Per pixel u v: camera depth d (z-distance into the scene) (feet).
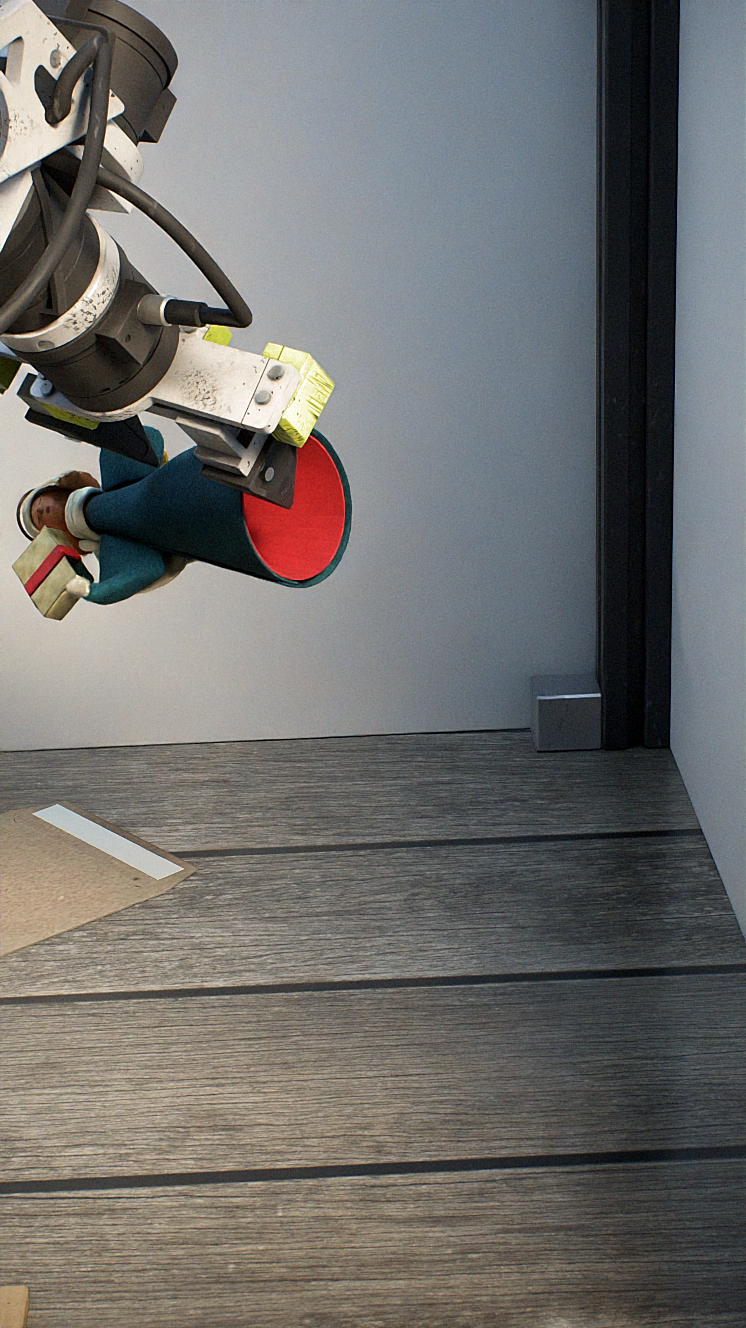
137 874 4.564
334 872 4.552
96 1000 4.137
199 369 3.216
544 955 4.236
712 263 4.292
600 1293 3.355
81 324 3.091
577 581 5.031
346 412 4.887
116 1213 3.562
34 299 3.035
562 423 4.914
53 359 3.132
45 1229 3.531
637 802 4.793
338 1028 4.029
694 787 4.738
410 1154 3.681
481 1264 3.423
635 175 4.647
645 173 4.647
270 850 4.644
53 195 3.004
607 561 4.880
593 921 4.345
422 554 4.997
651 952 4.235
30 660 5.039
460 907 4.409
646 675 4.971
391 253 4.781
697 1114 3.760
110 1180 3.641
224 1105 3.822
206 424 3.214
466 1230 3.498
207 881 4.533
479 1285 3.379
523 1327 3.291
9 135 2.847
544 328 4.846
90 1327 3.318
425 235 4.772
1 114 2.824
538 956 4.233
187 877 4.550
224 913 4.414
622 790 4.846
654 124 4.586
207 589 5.003
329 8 4.616
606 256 4.670
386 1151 3.690
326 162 4.715
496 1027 4.017
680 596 4.807
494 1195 3.576
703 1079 3.852
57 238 2.767
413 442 4.914
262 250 4.768
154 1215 3.555
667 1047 3.944
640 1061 3.907
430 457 4.927
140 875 4.560
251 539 3.403
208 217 4.741
